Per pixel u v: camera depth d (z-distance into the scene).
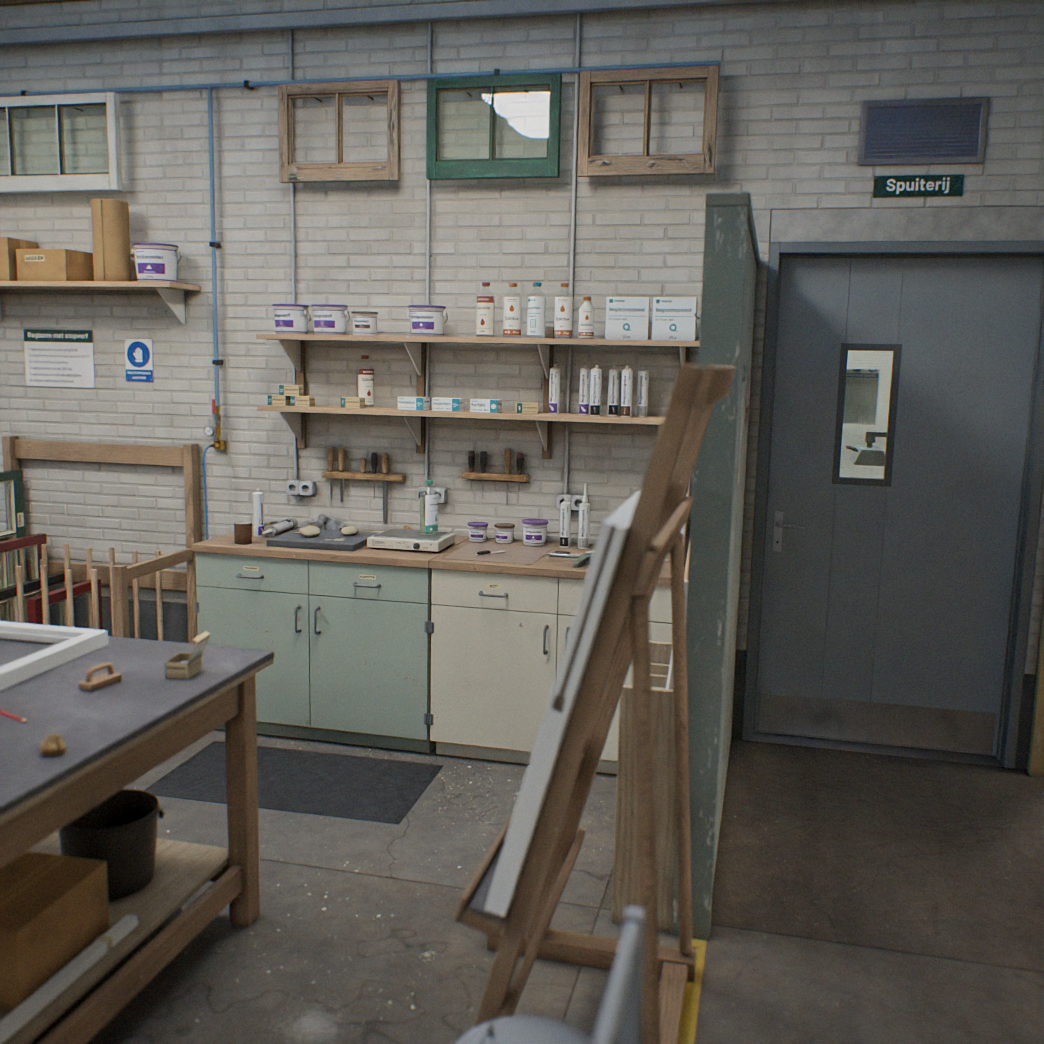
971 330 4.520
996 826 4.037
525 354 4.892
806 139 4.466
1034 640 4.539
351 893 3.427
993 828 4.018
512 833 2.116
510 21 4.689
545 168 4.625
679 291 4.684
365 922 3.253
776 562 4.863
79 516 5.604
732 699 4.748
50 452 5.533
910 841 3.892
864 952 3.146
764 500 4.721
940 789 4.381
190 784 4.248
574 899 3.420
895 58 4.339
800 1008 2.865
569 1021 2.787
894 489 4.691
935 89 4.320
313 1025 2.747
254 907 3.238
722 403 2.947
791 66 4.439
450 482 5.073
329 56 4.910
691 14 4.504
